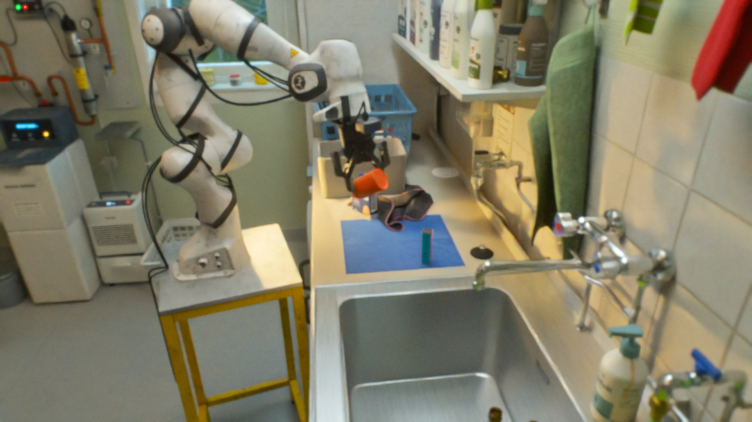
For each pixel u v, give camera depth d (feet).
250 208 10.317
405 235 4.867
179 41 3.993
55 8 8.297
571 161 3.453
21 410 6.743
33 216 8.077
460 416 4.002
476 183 4.480
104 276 9.180
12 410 6.745
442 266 4.357
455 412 4.038
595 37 3.353
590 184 3.526
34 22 8.354
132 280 9.296
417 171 6.381
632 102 2.989
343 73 3.615
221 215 4.534
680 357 2.706
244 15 3.887
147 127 9.366
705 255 2.479
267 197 10.250
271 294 4.571
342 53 3.600
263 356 7.611
